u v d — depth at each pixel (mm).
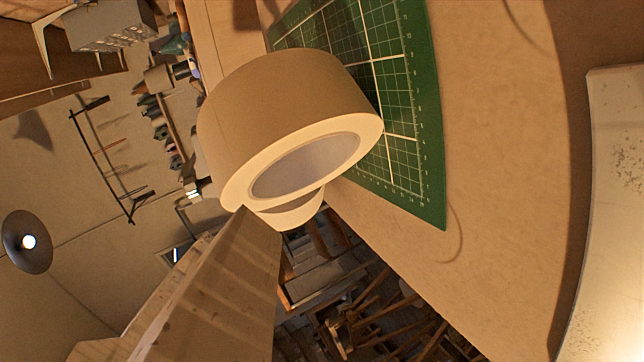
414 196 168
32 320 1061
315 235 2225
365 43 147
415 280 219
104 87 1426
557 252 87
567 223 80
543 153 82
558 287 89
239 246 51
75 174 1493
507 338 130
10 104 518
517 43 74
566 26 55
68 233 1574
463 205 134
